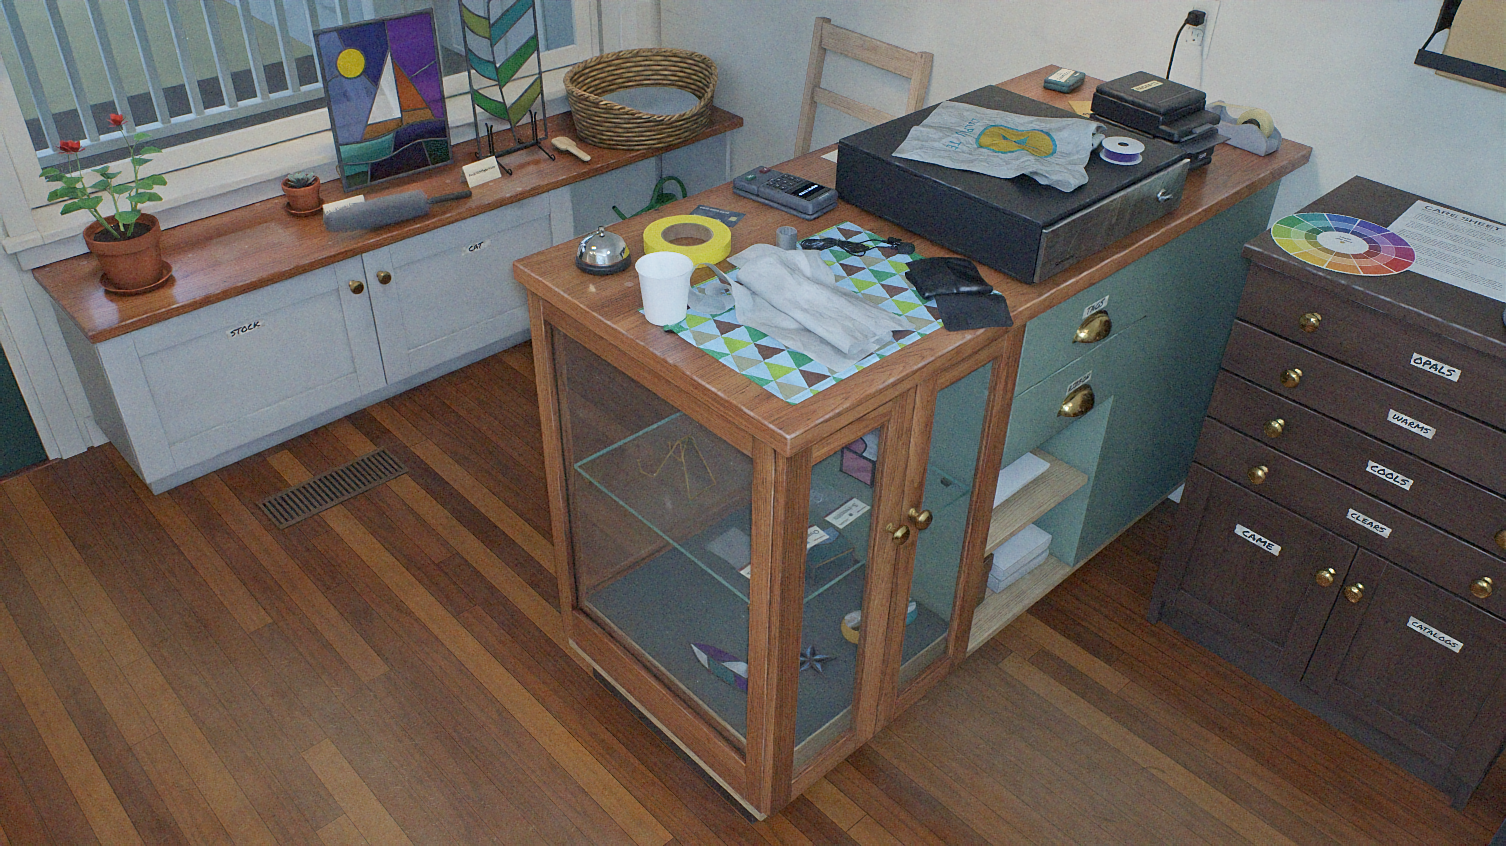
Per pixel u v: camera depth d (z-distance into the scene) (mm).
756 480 1568
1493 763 2162
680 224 1870
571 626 2239
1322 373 1964
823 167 2120
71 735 2188
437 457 2900
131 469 2834
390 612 2468
